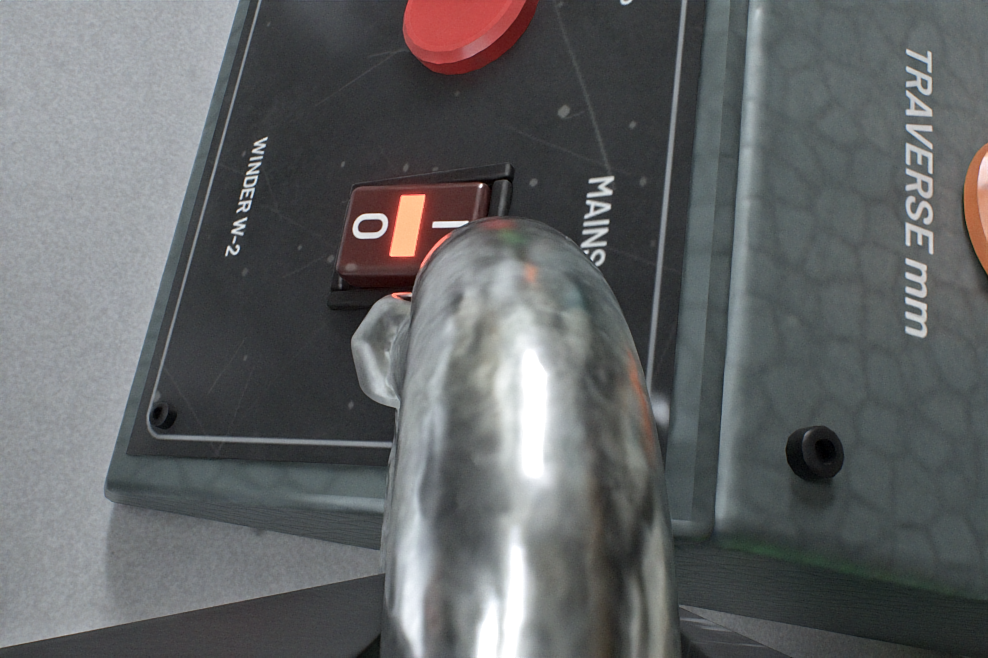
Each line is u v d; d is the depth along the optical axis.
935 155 0.127
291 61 0.159
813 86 0.121
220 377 0.140
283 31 0.163
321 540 0.177
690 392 0.104
